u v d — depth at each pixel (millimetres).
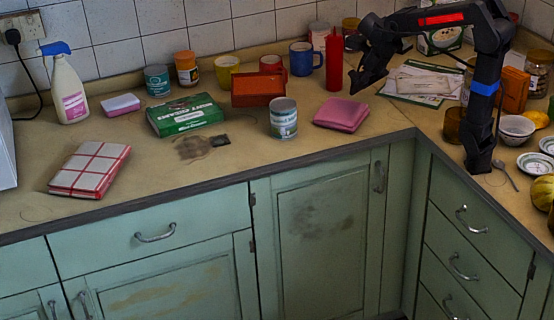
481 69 1498
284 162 1752
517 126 1767
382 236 2068
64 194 1664
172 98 2057
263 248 1912
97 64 2059
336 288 2131
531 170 1638
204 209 1754
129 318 1878
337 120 1838
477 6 1413
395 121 1875
